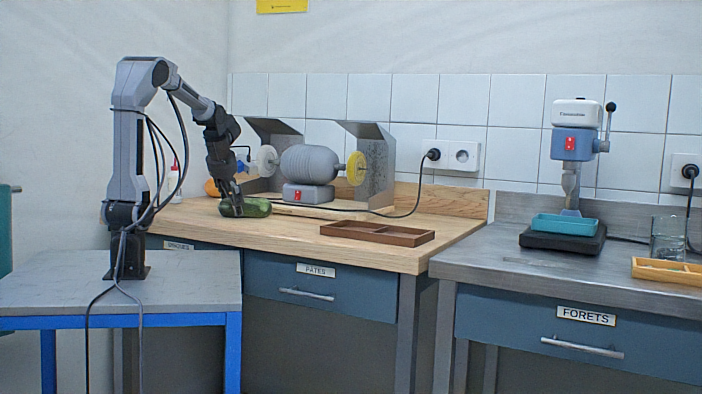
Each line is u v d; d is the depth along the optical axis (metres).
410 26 1.802
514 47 1.672
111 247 1.128
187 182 1.981
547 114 1.646
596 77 1.582
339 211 1.631
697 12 1.470
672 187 1.527
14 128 1.419
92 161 1.630
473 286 1.198
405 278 1.265
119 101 1.136
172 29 1.854
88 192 1.628
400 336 1.283
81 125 1.587
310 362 2.076
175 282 1.138
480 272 1.158
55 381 1.385
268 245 1.376
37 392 1.543
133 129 1.138
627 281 1.084
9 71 1.395
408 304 1.267
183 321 1.018
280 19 2.002
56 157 1.529
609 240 1.489
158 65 1.166
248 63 2.075
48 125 1.500
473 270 1.164
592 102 1.318
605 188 1.600
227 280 1.167
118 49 1.674
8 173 1.416
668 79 1.509
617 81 1.561
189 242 1.521
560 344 1.090
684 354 1.040
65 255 1.312
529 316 1.154
